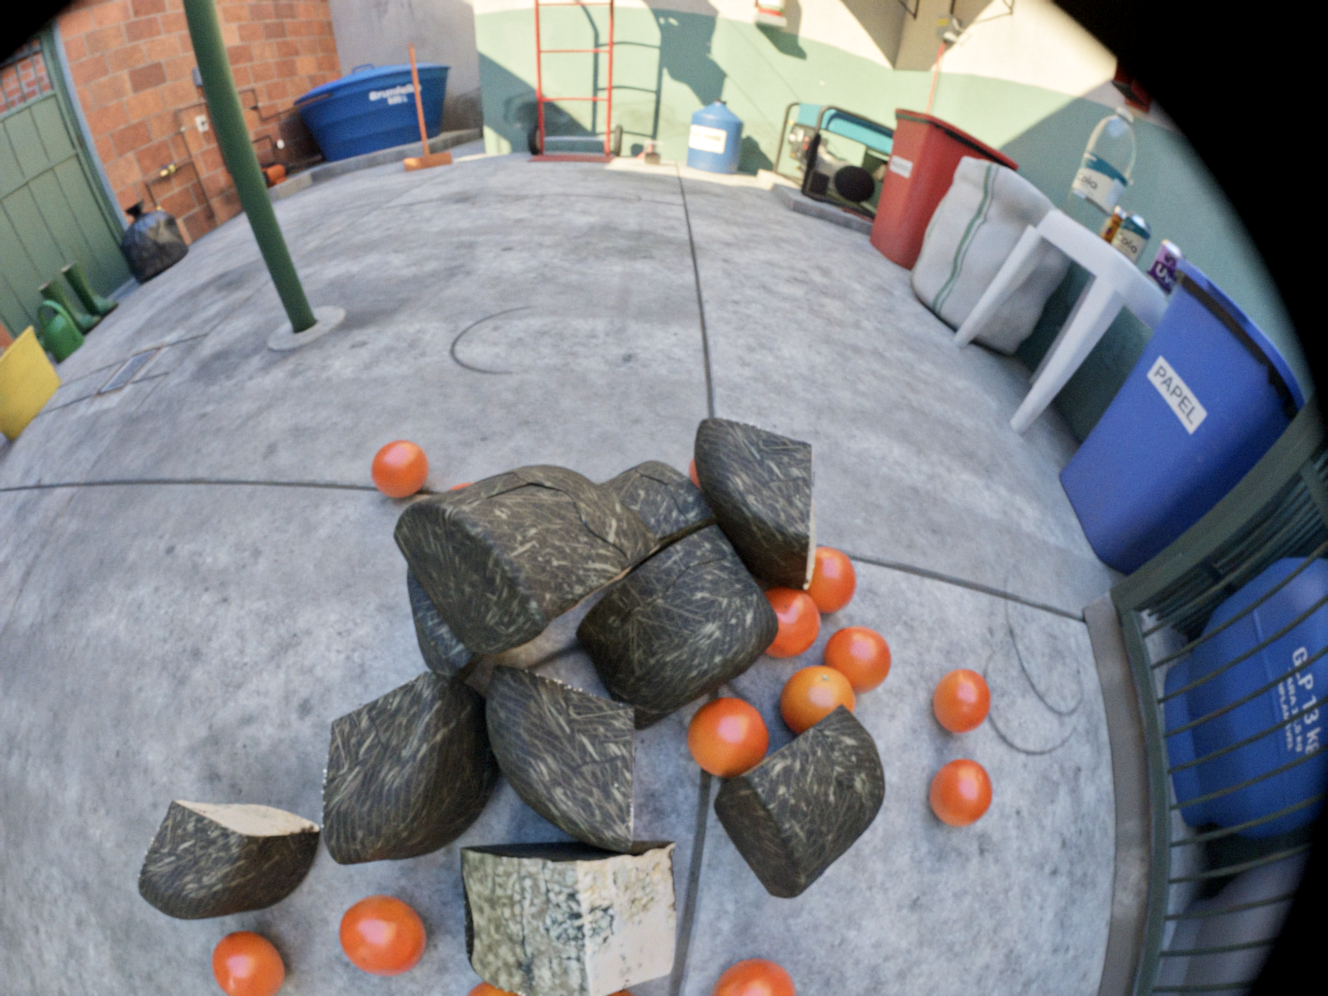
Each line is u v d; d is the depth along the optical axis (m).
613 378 0.534
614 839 0.216
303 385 0.560
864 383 0.559
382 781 0.220
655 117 1.394
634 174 1.286
